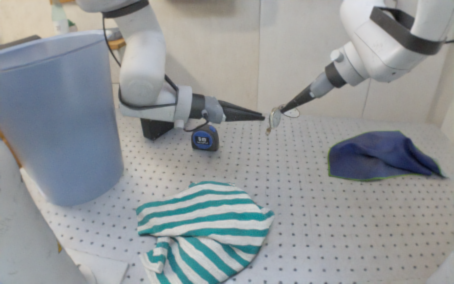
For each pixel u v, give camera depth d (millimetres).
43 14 1127
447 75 1055
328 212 517
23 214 240
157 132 765
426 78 1064
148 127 734
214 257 400
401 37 272
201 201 471
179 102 486
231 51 1154
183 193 501
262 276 403
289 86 1188
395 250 420
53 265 282
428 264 384
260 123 841
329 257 426
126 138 777
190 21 1100
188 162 673
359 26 335
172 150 720
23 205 241
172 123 813
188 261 397
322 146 723
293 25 1041
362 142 733
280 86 1193
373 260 409
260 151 709
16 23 1162
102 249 444
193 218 451
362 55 346
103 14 384
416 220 474
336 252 433
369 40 326
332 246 449
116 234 476
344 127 812
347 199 546
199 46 1157
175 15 1092
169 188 591
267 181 606
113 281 380
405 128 803
